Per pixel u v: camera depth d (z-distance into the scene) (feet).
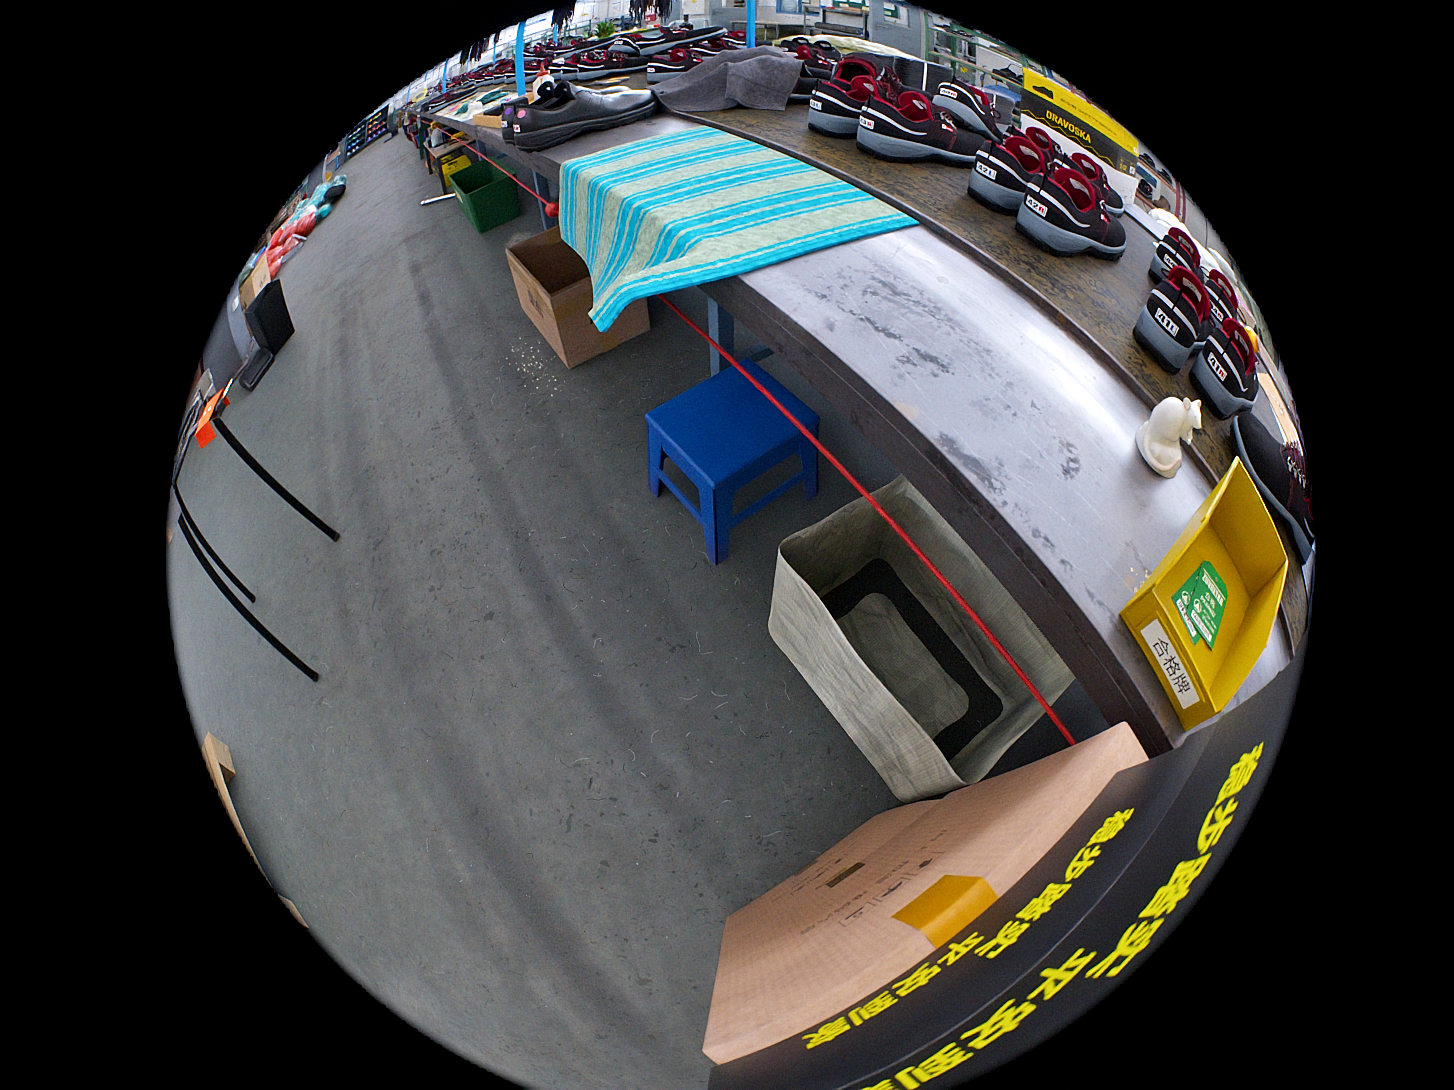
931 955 0.763
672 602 3.836
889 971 0.770
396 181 9.302
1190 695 0.935
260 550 4.012
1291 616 1.088
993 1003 0.420
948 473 1.373
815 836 3.106
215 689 3.199
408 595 3.829
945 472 1.382
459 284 5.815
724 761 3.338
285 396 5.130
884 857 1.715
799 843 3.087
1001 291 1.733
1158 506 1.296
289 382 5.268
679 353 4.975
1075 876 0.646
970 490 1.329
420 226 7.048
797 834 3.115
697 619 3.780
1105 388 1.518
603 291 2.151
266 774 2.933
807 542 2.980
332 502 4.260
